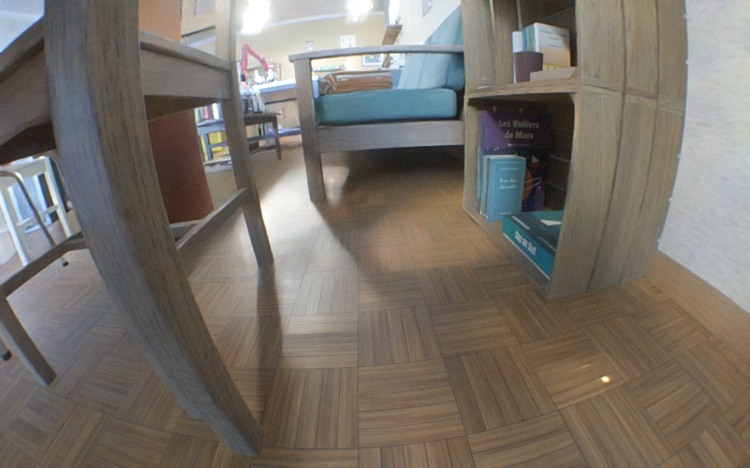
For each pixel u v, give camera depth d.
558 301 0.441
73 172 0.105
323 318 0.461
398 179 1.315
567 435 0.227
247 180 0.541
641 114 0.315
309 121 0.967
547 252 0.480
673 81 0.288
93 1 0.072
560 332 0.374
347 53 0.879
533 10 0.635
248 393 0.319
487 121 0.701
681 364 0.250
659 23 0.249
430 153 2.006
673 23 0.245
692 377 0.224
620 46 0.273
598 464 0.184
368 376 0.347
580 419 0.239
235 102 0.471
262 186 1.419
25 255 0.632
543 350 0.349
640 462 0.165
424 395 0.313
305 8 4.230
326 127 1.141
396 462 0.236
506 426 0.257
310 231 0.811
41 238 1.034
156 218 0.151
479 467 0.219
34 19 1.254
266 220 0.927
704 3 0.188
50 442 0.168
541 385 0.297
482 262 0.590
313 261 0.646
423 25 2.114
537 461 0.210
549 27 0.530
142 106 0.131
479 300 0.474
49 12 0.063
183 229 0.376
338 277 0.578
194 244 0.330
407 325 0.434
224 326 0.443
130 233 0.127
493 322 0.419
